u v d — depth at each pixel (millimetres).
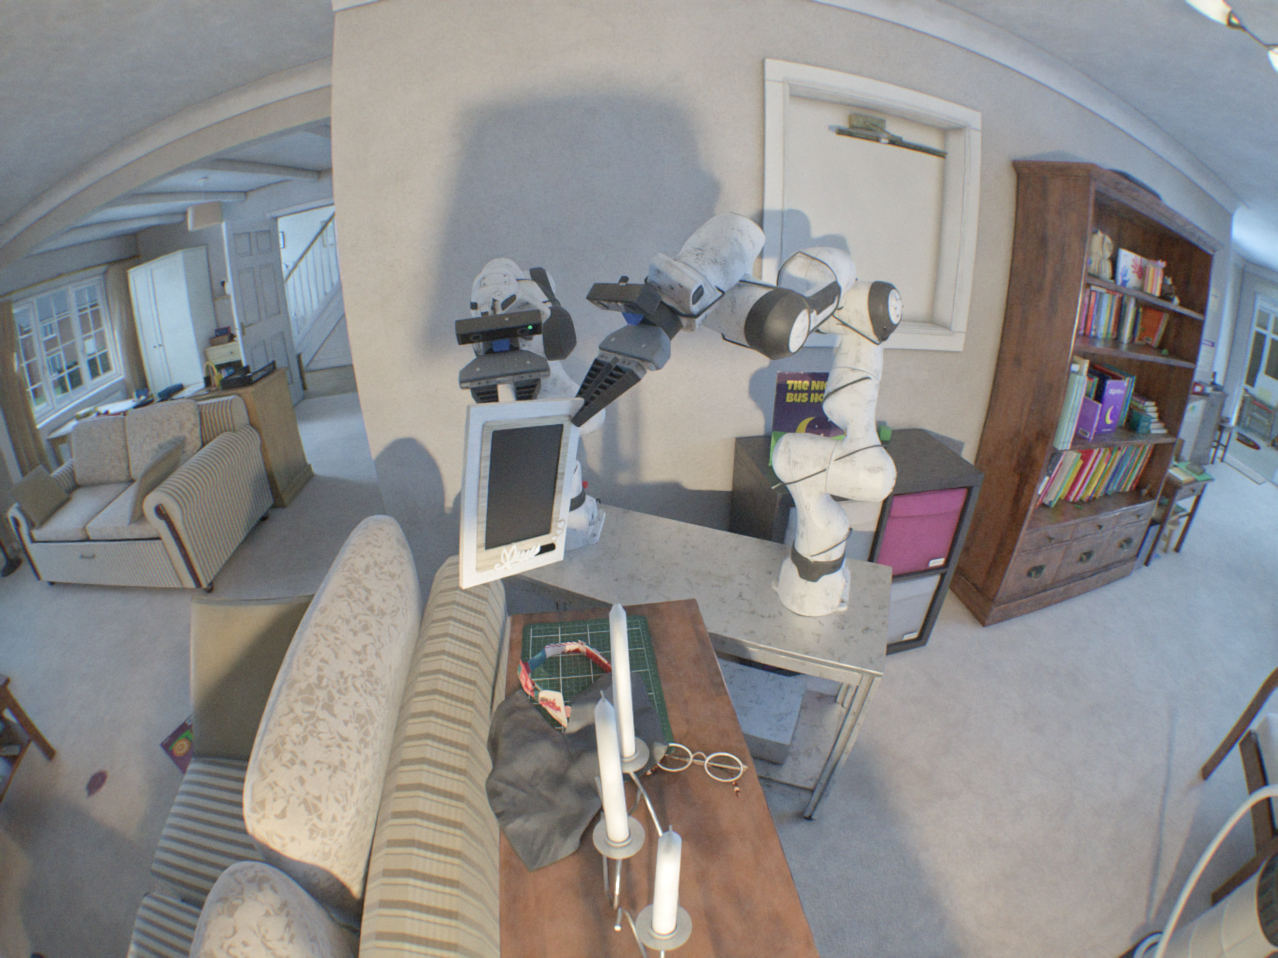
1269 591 1635
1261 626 1431
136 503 1694
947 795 1245
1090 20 754
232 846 660
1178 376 1650
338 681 636
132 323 3653
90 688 1290
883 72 1249
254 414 2527
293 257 6036
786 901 457
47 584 1795
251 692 893
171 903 487
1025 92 1282
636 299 562
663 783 620
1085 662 1613
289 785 460
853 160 1482
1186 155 1334
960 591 2062
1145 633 1670
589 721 691
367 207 1248
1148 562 2090
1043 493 1815
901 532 1567
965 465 1555
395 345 1447
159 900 476
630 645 857
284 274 6111
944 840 1109
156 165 1448
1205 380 2092
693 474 1800
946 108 1301
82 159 1134
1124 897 717
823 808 1278
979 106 1312
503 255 1389
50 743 945
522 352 760
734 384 1675
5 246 1189
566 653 838
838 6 1127
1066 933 710
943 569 1664
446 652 833
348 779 539
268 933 295
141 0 447
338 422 4163
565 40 1123
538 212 1349
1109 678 1504
